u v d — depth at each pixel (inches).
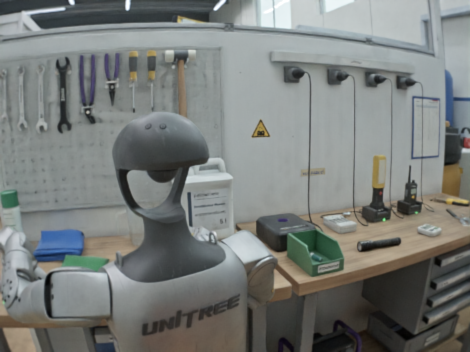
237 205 55.19
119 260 17.04
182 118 17.14
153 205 51.15
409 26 140.50
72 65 43.80
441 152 68.06
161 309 16.20
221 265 18.44
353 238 46.91
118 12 439.81
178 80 47.54
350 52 57.32
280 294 34.65
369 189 62.80
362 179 61.92
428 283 46.33
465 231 45.30
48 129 44.12
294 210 58.45
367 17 168.62
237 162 54.11
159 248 17.27
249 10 332.81
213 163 48.46
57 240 42.93
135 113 47.67
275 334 61.66
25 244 23.53
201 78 49.74
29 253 23.19
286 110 55.26
